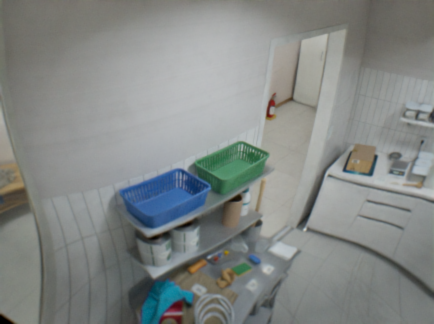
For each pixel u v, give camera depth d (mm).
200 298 987
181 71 1111
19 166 668
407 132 2406
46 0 723
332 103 2351
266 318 1346
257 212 1395
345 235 2109
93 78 852
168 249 910
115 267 907
